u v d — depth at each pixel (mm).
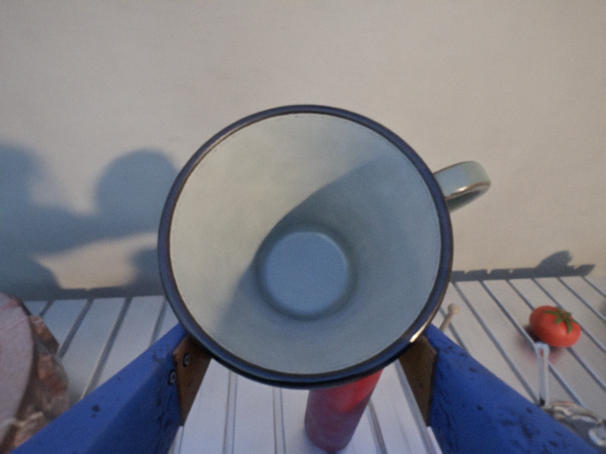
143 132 353
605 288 526
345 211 145
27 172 361
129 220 421
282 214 157
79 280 472
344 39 326
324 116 103
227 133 100
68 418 54
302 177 132
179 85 329
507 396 59
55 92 316
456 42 344
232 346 84
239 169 113
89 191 386
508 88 386
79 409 56
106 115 336
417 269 96
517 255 596
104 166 370
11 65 297
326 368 80
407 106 381
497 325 444
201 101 342
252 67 329
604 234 597
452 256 86
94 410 56
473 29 338
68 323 393
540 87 392
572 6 339
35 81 307
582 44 366
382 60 344
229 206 120
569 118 426
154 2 284
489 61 362
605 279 546
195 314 85
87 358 358
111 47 300
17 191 373
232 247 129
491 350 409
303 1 300
